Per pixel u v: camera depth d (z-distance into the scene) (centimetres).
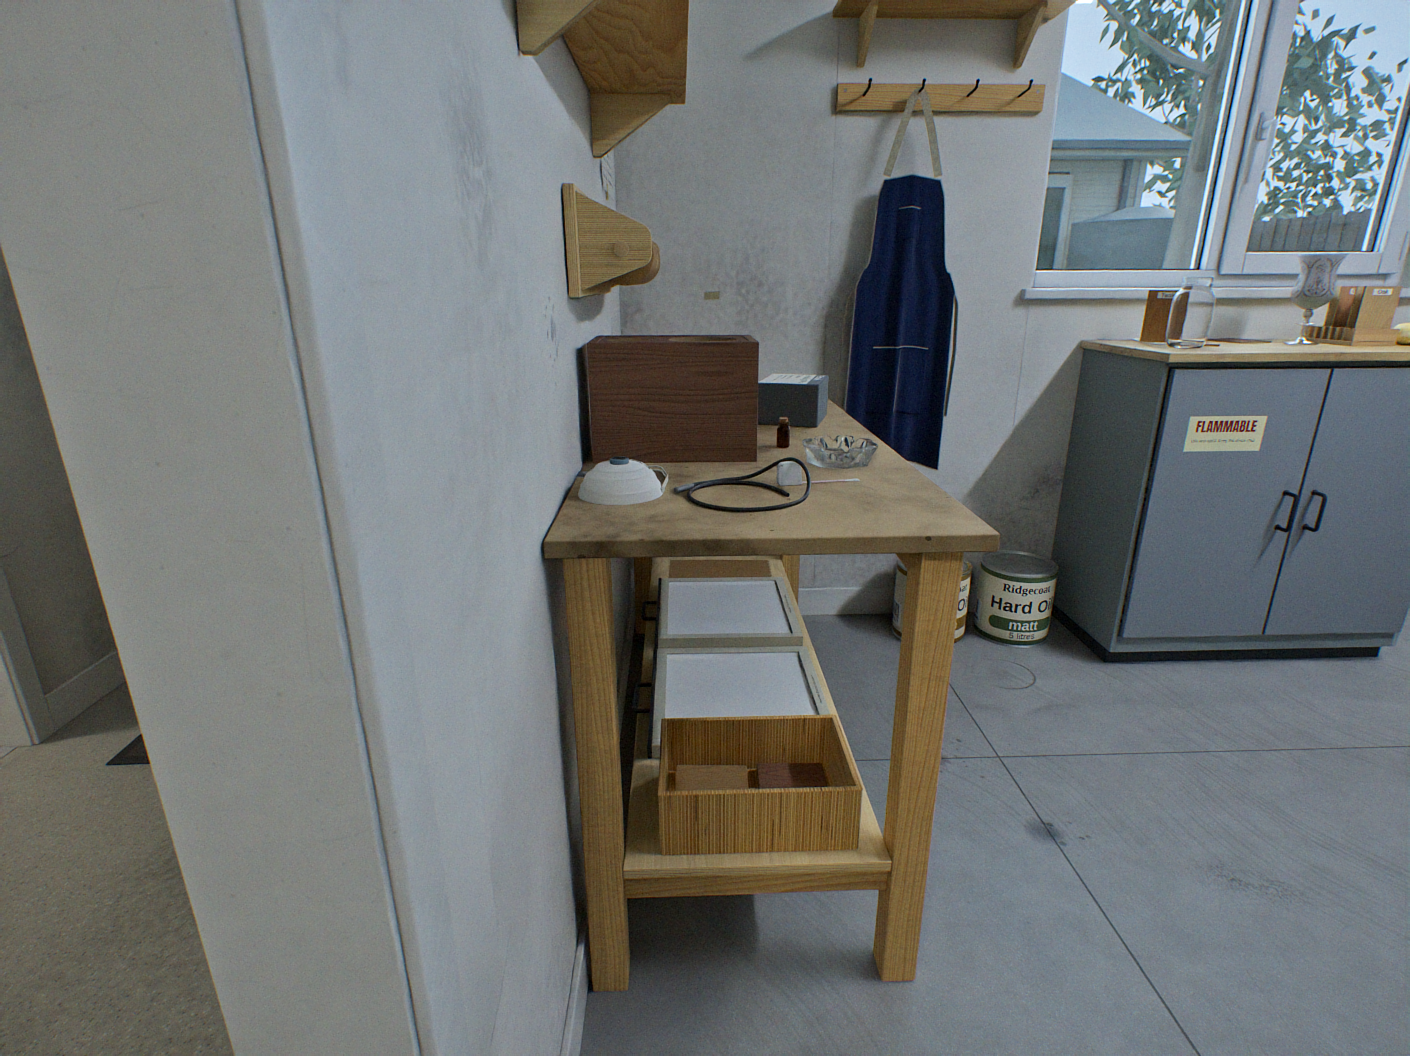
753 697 150.0
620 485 103.0
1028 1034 109.3
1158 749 175.6
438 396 52.3
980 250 212.7
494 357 68.3
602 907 110.6
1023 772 167.5
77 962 121.4
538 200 91.1
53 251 30.1
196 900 40.7
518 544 77.2
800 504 102.8
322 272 32.7
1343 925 127.6
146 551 34.2
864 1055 106.5
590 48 116.7
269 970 42.5
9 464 173.4
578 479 116.1
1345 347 194.2
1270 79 208.0
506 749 70.7
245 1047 44.3
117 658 204.0
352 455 35.4
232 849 39.7
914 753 103.9
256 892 40.7
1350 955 122.0
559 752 100.3
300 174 30.9
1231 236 221.0
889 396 218.9
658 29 108.0
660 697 148.1
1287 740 178.8
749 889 112.4
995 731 182.7
